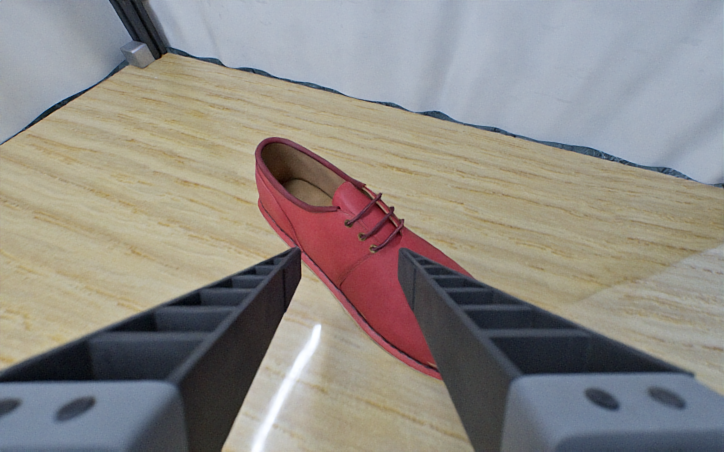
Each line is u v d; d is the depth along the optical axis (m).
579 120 0.363
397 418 0.211
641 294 0.275
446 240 0.299
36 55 0.361
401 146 0.377
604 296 0.272
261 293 0.095
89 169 0.332
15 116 0.356
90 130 0.369
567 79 0.327
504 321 0.083
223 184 0.328
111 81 0.430
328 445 0.200
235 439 0.200
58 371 0.058
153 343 0.064
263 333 0.098
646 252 0.301
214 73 0.454
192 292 0.091
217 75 0.452
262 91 0.433
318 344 0.237
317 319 0.248
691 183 0.362
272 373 0.224
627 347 0.062
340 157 0.361
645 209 0.335
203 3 0.393
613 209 0.333
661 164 0.374
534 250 0.297
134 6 0.419
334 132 0.387
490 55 0.331
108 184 0.321
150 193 0.316
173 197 0.315
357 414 0.211
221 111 0.402
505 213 0.322
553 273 0.283
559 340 0.068
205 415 0.058
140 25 0.429
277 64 0.438
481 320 0.083
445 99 0.406
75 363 0.061
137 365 0.065
